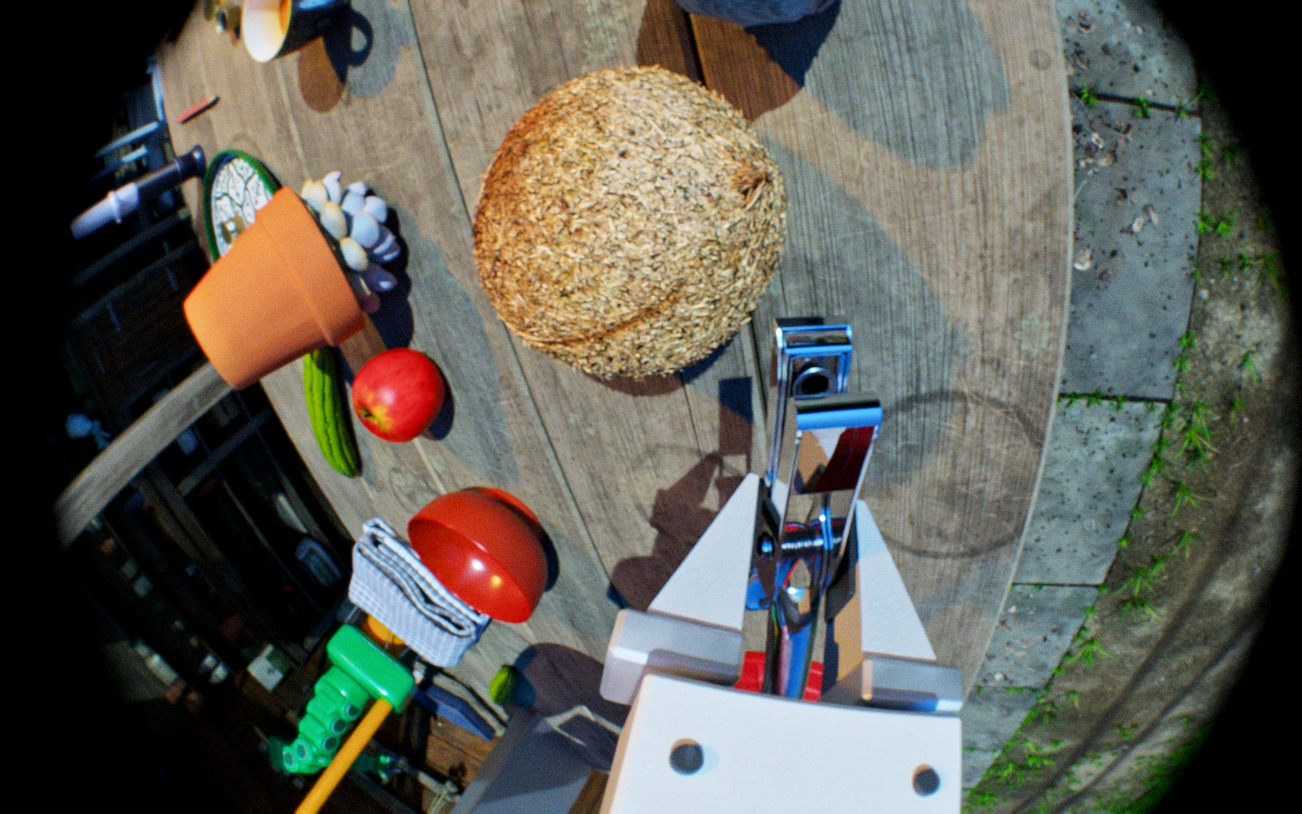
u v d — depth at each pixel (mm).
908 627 124
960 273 209
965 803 2222
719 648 110
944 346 230
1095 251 771
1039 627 1309
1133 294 770
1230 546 886
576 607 502
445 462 447
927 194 197
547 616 542
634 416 328
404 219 311
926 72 169
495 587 452
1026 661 1408
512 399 364
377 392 331
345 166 305
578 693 657
